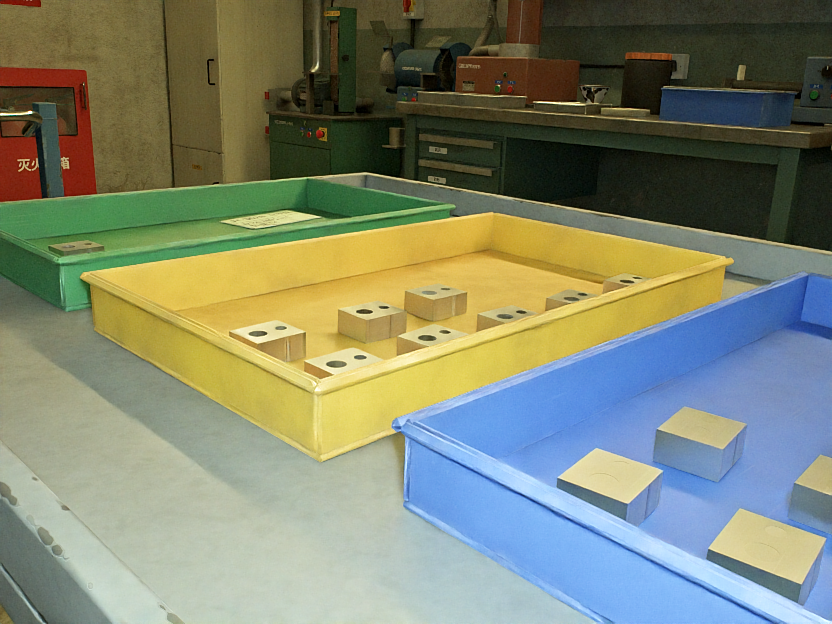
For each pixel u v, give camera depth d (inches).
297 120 149.04
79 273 19.15
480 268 24.46
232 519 10.69
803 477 10.91
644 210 120.86
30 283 20.45
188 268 19.09
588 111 96.76
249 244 22.50
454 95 109.19
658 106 102.64
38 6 153.14
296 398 12.41
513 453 12.58
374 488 11.61
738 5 105.51
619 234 28.13
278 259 20.91
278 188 32.75
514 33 117.96
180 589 9.23
